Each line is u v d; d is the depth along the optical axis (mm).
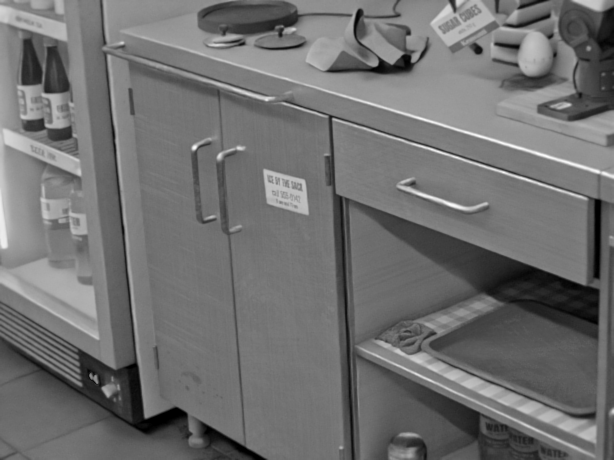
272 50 2655
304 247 2593
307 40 2704
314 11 2898
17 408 3356
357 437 2670
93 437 3220
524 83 2399
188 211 2846
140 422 3244
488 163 2178
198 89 2712
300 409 2734
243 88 2616
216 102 2680
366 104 2352
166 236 2931
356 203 2527
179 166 2829
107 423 3274
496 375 2466
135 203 3040
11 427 3276
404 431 2740
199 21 2809
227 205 2746
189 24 2858
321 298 2594
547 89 2303
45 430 3258
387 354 2565
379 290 2611
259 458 3107
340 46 2553
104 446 3182
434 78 2448
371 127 2360
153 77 2817
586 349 2532
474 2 2352
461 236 2277
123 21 2915
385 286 2618
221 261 2805
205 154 2751
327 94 2420
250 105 2603
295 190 2568
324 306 2594
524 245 2177
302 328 2661
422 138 2273
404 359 2544
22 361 3570
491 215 2214
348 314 2585
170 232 2916
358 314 2594
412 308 2673
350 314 2584
